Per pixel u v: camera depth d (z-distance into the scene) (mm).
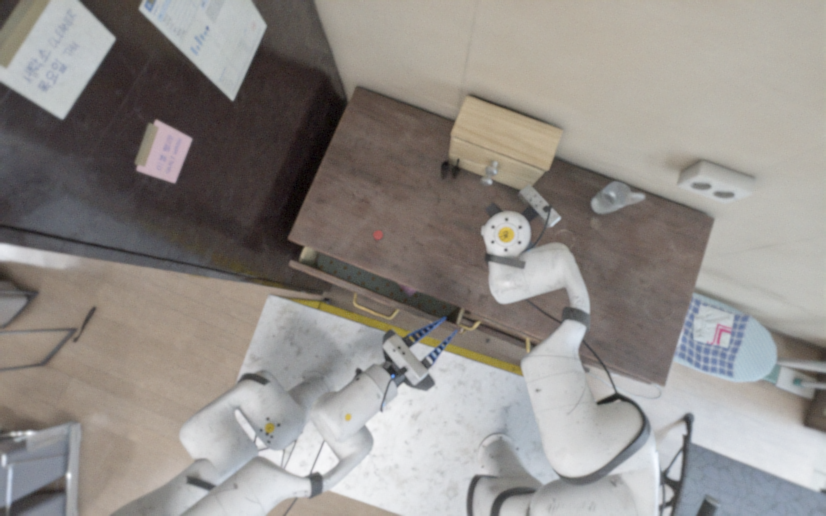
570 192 978
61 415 1692
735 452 1667
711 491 1175
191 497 640
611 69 654
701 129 709
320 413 623
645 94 679
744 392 1701
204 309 1754
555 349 524
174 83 523
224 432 709
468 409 1066
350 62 940
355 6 745
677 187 921
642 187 981
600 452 464
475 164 926
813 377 1709
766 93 585
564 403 492
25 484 1456
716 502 996
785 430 1679
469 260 955
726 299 1562
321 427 679
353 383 661
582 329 543
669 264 953
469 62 775
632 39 584
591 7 559
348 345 1091
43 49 365
